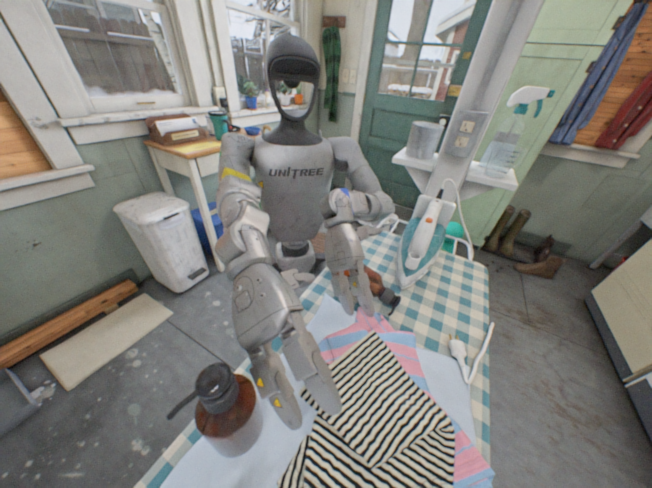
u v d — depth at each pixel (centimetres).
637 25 140.7
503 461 99.3
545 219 219.2
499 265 206.4
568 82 142.9
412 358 38.9
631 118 154.9
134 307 142.5
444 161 72.7
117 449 92.7
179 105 146.2
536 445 104.7
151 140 133.6
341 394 33.5
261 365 24.6
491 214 200.2
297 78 48.2
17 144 96.2
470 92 61.6
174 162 131.1
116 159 125.7
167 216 124.7
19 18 85.7
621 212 191.9
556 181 201.6
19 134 95.8
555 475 97.1
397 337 40.4
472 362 41.5
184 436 30.3
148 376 114.1
